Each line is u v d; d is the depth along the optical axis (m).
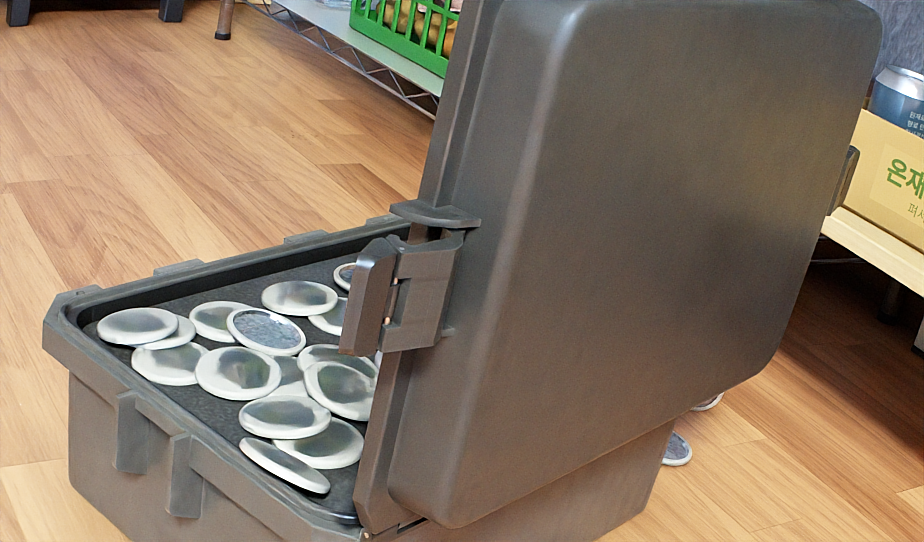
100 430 0.803
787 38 0.643
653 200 0.616
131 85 1.730
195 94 1.736
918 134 0.967
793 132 0.711
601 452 0.724
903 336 1.450
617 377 0.689
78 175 1.381
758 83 0.642
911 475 1.132
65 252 1.194
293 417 0.744
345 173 1.539
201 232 1.296
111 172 1.406
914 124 0.962
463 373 0.575
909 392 1.304
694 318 0.731
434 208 0.540
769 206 0.737
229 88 1.790
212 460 0.702
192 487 0.731
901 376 1.338
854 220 0.973
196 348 0.808
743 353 0.827
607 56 0.517
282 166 1.521
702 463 1.071
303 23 2.265
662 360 0.725
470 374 0.573
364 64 2.053
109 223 1.275
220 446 0.701
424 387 0.591
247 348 0.807
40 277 1.136
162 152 1.494
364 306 0.506
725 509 1.011
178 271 0.883
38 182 1.343
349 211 1.426
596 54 0.510
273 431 0.728
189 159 1.488
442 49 1.567
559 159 0.531
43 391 0.962
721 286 0.740
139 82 1.749
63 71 1.748
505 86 0.511
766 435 1.142
